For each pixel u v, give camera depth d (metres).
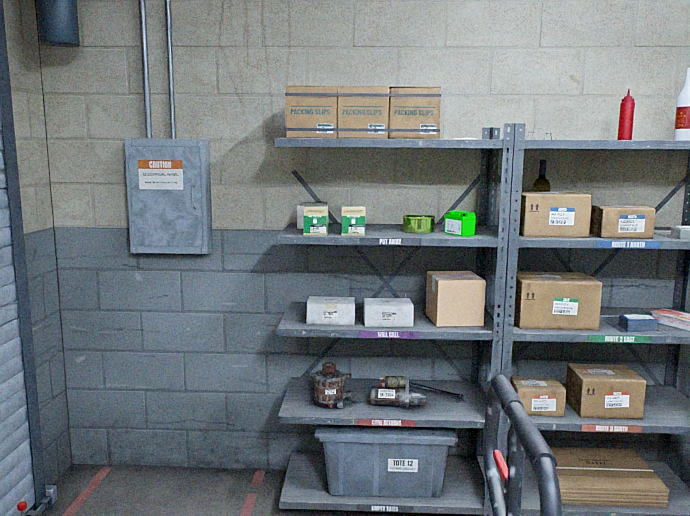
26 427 2.627
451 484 2.791
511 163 2.349
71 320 3.021
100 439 3.129
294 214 2.882
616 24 2.678
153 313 2.998
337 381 2.645
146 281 2.970
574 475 2.715
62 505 2.803
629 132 2.515
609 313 2.778
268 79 2.778
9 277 2.481
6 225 2.458
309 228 2.459
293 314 2.720
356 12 2.711
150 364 3.046
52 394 2.956
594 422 2.541
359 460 2.642
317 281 2.936
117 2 2.745
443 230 2.641
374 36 2.726
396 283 2.922
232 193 2.876
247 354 3.018
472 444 3.046
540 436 0.851
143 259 2.951
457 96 2.760
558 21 2.685
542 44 2.704
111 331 3.023
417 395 2.661
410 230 2.553
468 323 2.555
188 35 2.757
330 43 2.740
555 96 2.743
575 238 2.429
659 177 2.787
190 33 2.755
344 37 2.733
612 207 2.441
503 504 1.060
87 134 2.857
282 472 3.096
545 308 2.507
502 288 2.438
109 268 2.968
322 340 2.988
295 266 2.927
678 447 3.014
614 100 2.735
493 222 2.845
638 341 2.453
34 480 2.670
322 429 2.641
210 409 3.077
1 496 2.453
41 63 2.805
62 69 2.806
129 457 3.140
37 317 2.808
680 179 2.784
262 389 3.046
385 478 2.660
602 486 2.629
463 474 2.878
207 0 2.729
